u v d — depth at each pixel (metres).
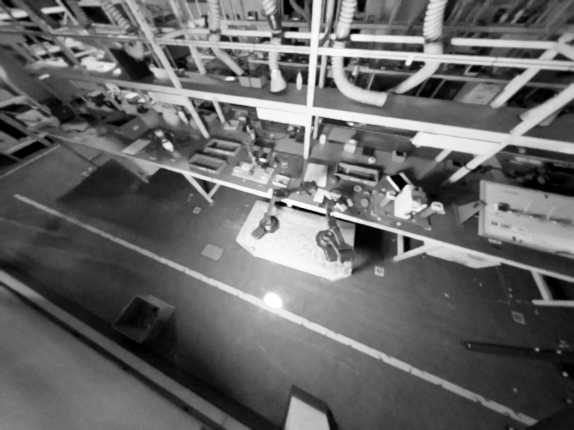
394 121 1.059
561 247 0.938
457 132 0.992
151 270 1.810
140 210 2.282
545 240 0.958
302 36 1.128
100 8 3.986
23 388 0.805
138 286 1.720
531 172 1.421
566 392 1.145
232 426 1.041
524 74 0.944
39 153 3.116
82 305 1.634
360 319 1.503
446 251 1.245
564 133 0.909
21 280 1.666
